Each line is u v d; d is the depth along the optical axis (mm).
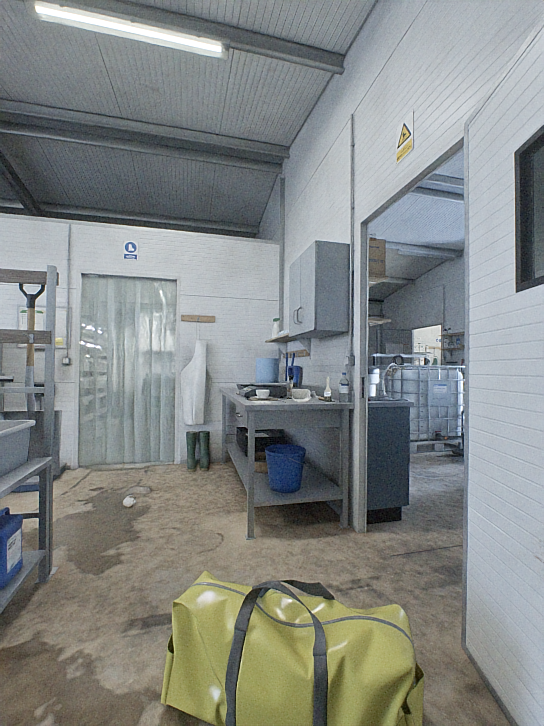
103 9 2123
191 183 4506
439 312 7134
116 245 3628
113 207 4963
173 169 4241
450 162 4025
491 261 1134
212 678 1011
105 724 991
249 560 1883
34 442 1835
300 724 884
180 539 2106
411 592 1618
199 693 1011
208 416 3851
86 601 1527
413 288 7978
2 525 1388
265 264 4030
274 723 902
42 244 3452
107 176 4325
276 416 2219
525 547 957
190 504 2653
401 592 1618
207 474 3413
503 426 1064
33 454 1827
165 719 1010
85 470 3483
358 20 2183
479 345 1202
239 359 3944
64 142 3767
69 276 3512
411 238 6067
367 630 956
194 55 2551
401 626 984
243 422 2312
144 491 2918
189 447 3632
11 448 1449
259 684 930
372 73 2102
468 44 1362
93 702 1057
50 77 2848
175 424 3759
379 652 907
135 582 1672
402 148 1791
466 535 1265
